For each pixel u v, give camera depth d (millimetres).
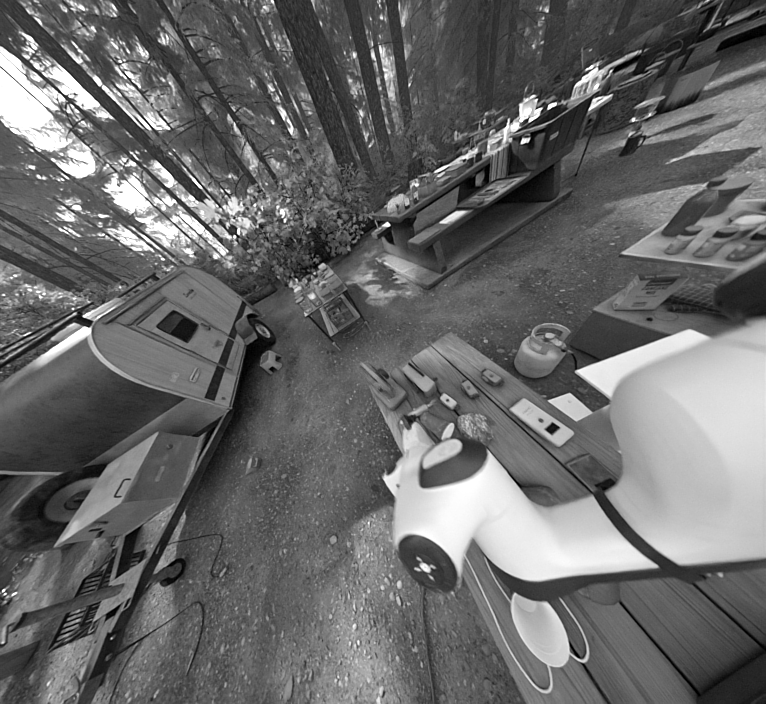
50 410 1333
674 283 821
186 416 1794
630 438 156
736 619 298
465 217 2154
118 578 1269
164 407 1640
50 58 7148
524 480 491
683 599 323
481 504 196
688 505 131
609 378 527
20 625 926
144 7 4891
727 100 2366
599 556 167
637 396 149
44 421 1349
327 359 2437
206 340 2227
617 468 441
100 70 7278
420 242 2132
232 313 3062
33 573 2195
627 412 155
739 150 1805
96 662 1017
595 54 4921
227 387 2093
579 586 175
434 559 180
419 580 189
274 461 1779
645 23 6090
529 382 1302
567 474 467
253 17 9405
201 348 2093
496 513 195
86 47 6645
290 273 5082
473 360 763
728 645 290
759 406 104
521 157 2141
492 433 574
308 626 1010
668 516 142
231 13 8349
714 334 791
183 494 1513
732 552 124
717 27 3034
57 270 9215
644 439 144
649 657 307
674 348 510
